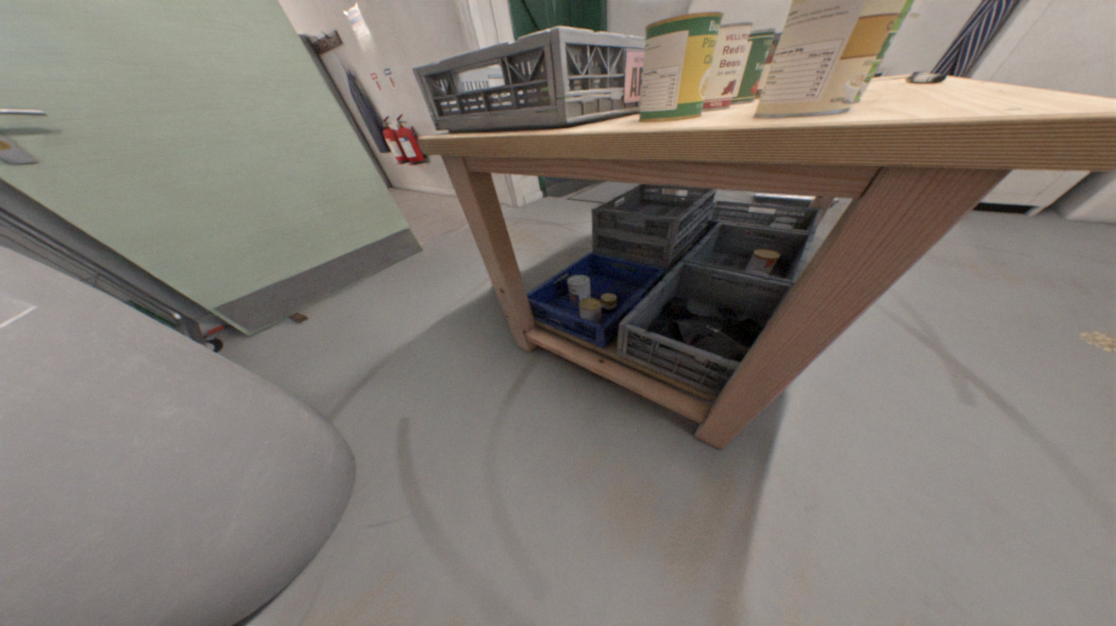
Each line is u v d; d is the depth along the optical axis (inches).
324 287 57.78
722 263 45.49
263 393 21.22
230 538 16.73
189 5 35.66
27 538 10.86
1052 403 28.46
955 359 33.61
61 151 31.68
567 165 16.18
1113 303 38.52
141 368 14.56
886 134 8.11
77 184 33.00
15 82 28.74
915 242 9.79
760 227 42.75
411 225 93.72
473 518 24.90
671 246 36.78
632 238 39.48
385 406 35.47
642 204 50.39
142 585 13.83
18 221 31.55
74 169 32.59
